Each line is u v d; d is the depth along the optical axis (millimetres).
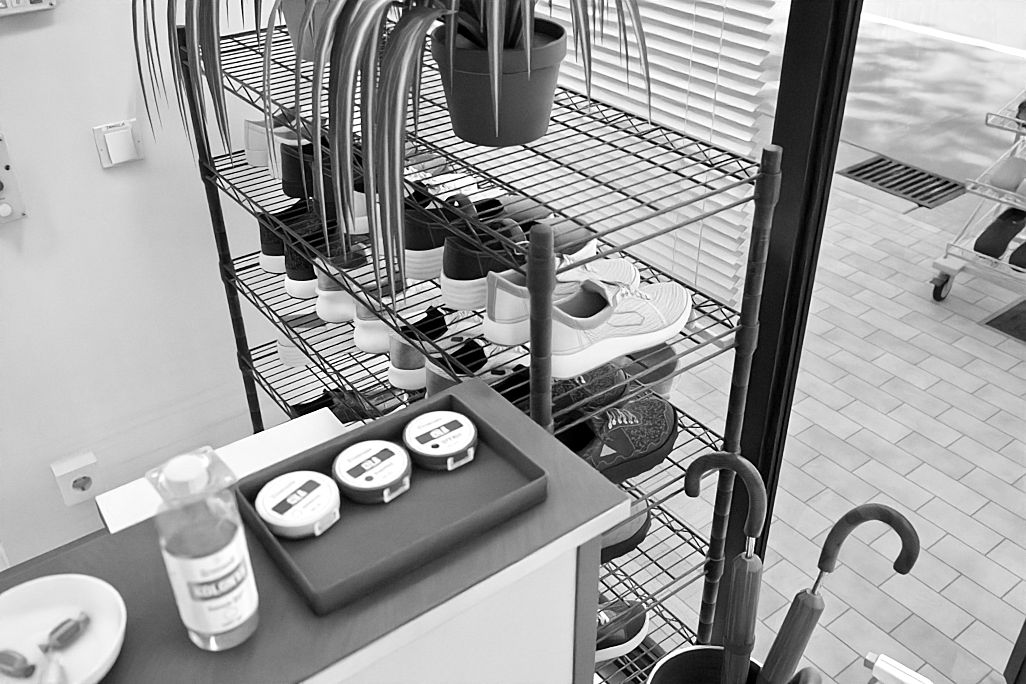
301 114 1825
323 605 802
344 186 1182
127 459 2110
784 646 1415
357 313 1646
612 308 1208
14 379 1878
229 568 742
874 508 1329
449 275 1337
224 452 1358
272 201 2054
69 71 1699
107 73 1739
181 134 1871
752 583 1411
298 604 822
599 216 1600
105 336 1955
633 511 1576
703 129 1351
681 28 1328
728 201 1351
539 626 995
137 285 1950
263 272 2116
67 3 1650
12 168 1664
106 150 1788
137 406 2069
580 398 1466
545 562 891
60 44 1671
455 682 946
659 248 1503
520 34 1239
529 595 959
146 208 1892
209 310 2075
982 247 3264
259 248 2084
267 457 1348
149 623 806
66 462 2008
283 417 2323
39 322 1860
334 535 887
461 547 876
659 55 1372
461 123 1277
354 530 892
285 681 755
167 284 1989
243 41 1866
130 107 1790
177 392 2114
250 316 2144
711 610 1623
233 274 1926
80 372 1956
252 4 1846
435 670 917
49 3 1610
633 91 1437
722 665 1514
